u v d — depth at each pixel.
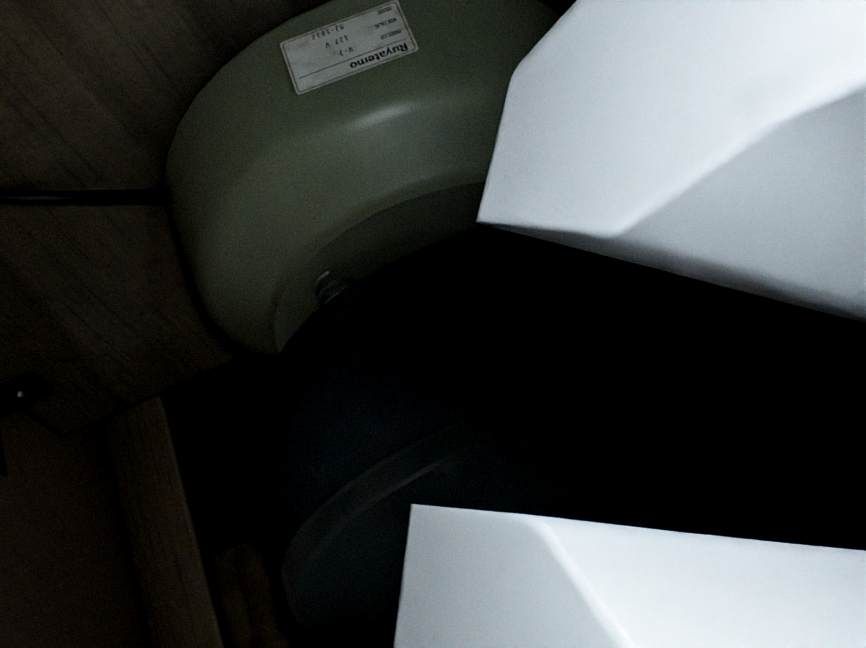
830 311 0.112
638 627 0.067
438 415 0.452
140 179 0.623
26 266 0.647
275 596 0.771
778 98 0.062
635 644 0.065
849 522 0.715
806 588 0.081
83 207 0.626
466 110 0.526
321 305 0.549
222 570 0.788
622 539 0.079
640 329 0.475
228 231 0.546
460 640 0.086
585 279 0.482
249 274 0.556
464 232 0.553
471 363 0.457
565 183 0.085
